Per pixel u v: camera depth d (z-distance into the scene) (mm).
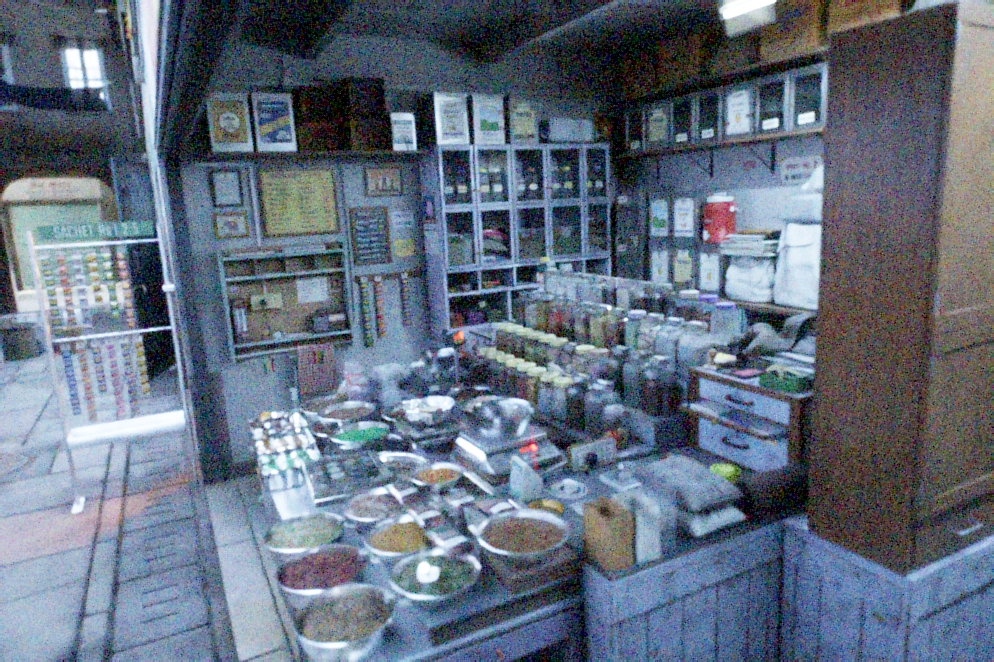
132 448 5195
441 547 1828
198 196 4147
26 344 8876
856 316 1676
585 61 5270
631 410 2619
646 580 1747
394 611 1637
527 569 1738
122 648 2773
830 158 1682
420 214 4831
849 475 1754
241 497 4198
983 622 1855
